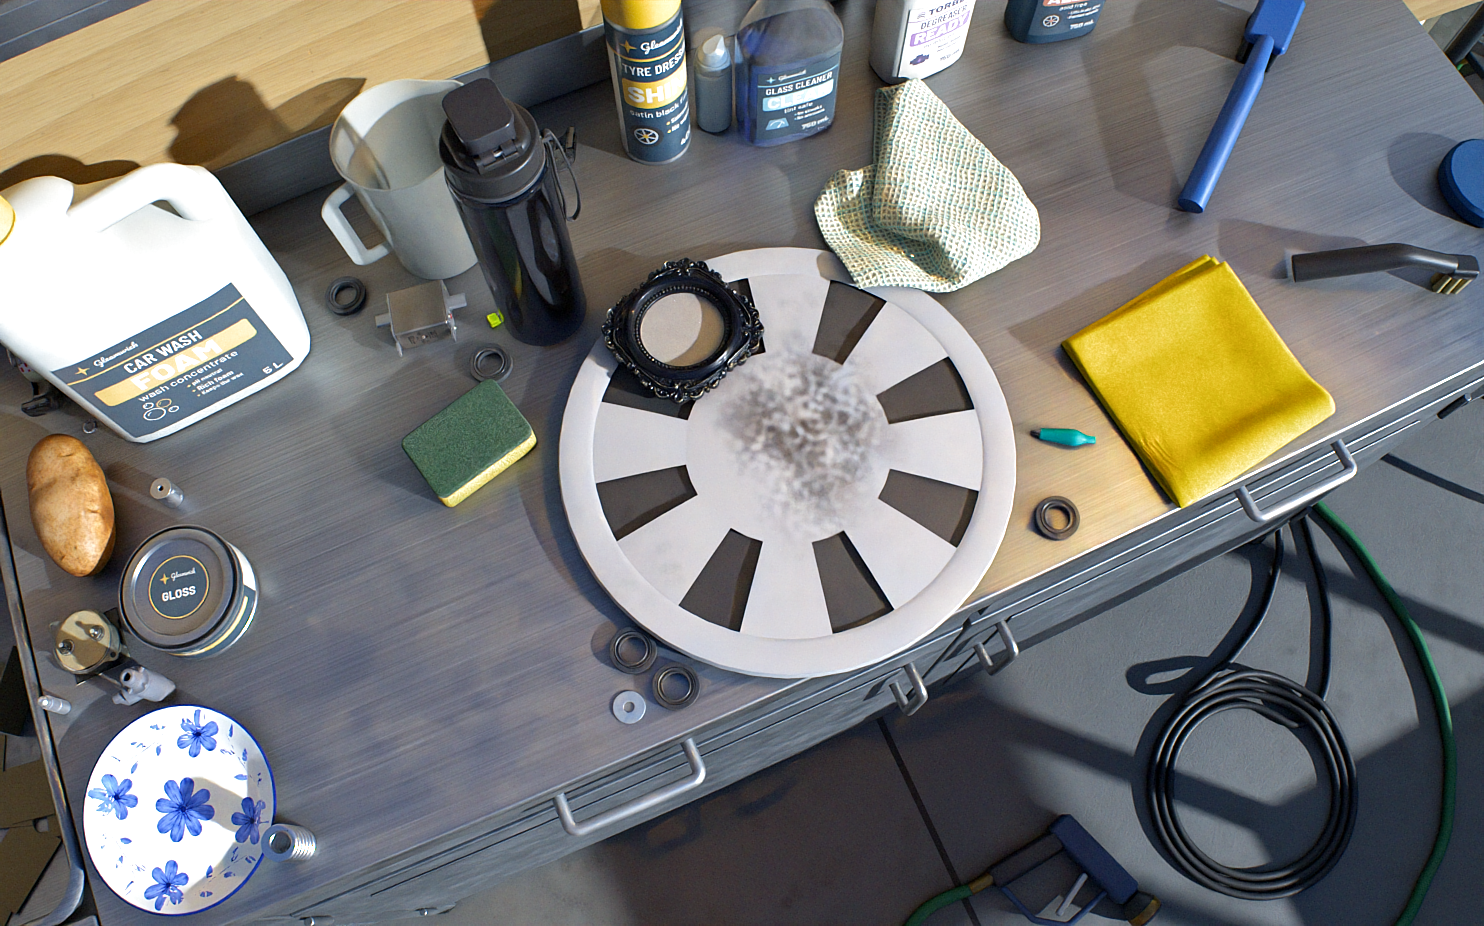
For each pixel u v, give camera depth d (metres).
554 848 1.369
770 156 1.065
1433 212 1.053
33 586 0.925
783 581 0.907
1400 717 1.754
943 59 1.080
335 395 0.984
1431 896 1.659
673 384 0.950
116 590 0.924
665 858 1.689
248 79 0.892
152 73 0.840
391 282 1.021
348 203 1.050
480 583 0.928
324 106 0.959
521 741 0.886
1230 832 1.698
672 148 1.044
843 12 1.125
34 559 0.933
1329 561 1.843
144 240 0.813
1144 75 1.102
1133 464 0.963
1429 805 1.706
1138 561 1.218
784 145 1.070
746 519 0.923
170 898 0.830
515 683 0.901
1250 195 1.056
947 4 1.000
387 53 0.936
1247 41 1.085
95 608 0.919
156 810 0.857
